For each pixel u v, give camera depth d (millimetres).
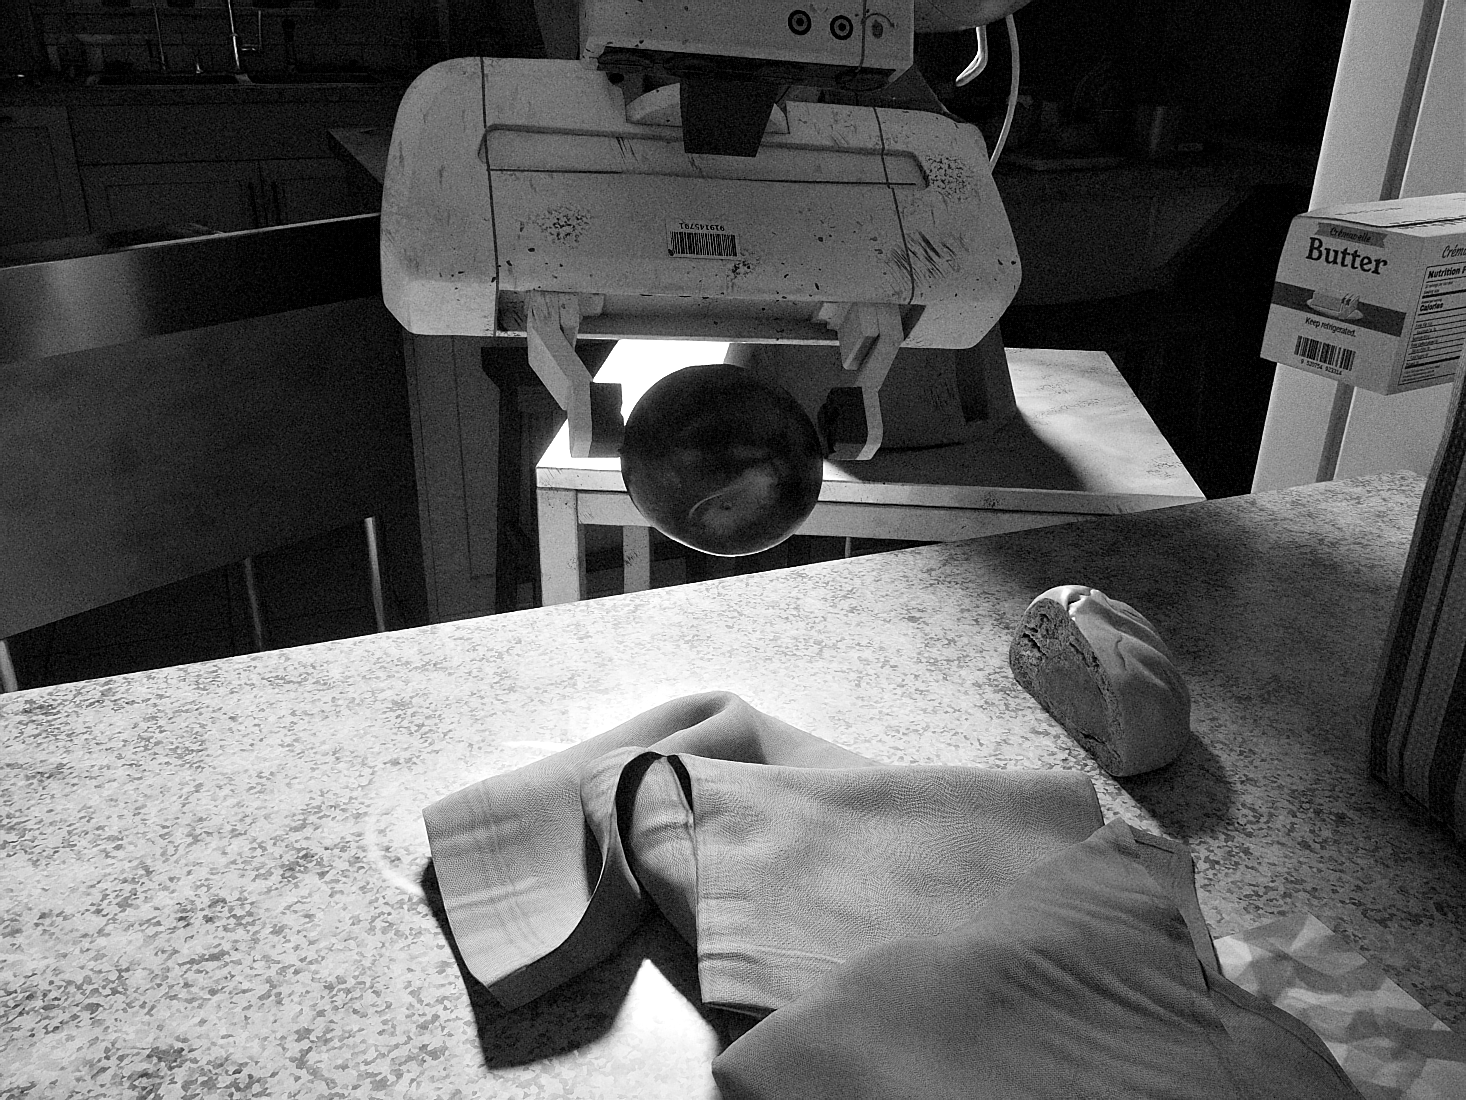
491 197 370
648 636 606
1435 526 453
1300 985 401
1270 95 4666
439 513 2294
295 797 483
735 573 2549
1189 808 487
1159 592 660
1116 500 840
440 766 503
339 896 431
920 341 419
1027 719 544
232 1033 375
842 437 378
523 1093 357
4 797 479
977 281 397
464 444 2268
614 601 639
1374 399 879
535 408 1960
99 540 1537
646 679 569
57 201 3372
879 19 344
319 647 590
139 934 413
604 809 422
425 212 363
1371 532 739
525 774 468
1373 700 499
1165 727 497
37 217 3369
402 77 3791
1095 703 512
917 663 587
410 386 2176
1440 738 462
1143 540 722
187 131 3416
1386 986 401
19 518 1457
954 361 911
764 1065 330
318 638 2498
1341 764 516
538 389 1950
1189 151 2446
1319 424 927
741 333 406
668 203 383
